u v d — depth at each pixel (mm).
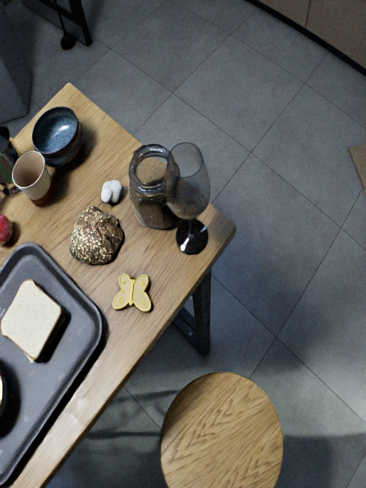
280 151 1983
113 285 748
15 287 757
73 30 2387
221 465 866
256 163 1963
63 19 2381
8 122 2222
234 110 2108
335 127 2023
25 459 629
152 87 2219
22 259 779
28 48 2487
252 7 2463
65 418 656
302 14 2150
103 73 2303
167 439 897
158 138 2068
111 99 2209
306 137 2008
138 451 1484
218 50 2306
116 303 723
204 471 864
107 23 2501
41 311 699
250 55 2273
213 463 870
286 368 1568
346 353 1566
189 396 934
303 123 2045
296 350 1593
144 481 1436
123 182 836
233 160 1980
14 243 800
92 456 1484
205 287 959
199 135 2056
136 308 727
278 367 1573
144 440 1500
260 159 1971
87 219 769
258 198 1885
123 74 2283
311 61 2229
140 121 2125
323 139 1996
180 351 1632
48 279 759
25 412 659
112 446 1497
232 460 869
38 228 810
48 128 874
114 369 686
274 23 2385
